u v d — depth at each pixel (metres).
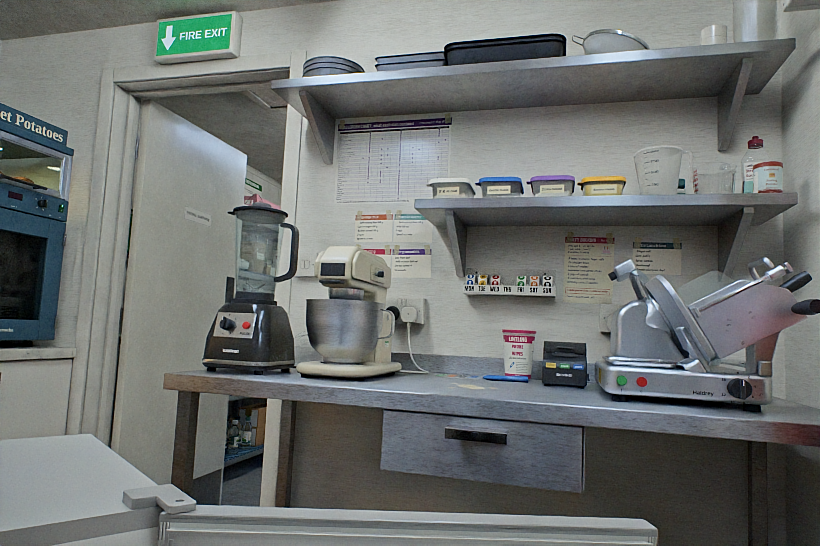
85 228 2.312
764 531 1.520
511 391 1.348
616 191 1.558
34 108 2.450
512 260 1.837
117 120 2.353
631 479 1.679
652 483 1.663
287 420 1.919
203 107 3.358
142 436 2.469
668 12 1.784
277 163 4.451
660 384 1.199
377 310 1.483
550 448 1.141
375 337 1.491
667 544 1.637
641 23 1.803
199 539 0.508
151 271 2.500
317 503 1.931
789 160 1.604
